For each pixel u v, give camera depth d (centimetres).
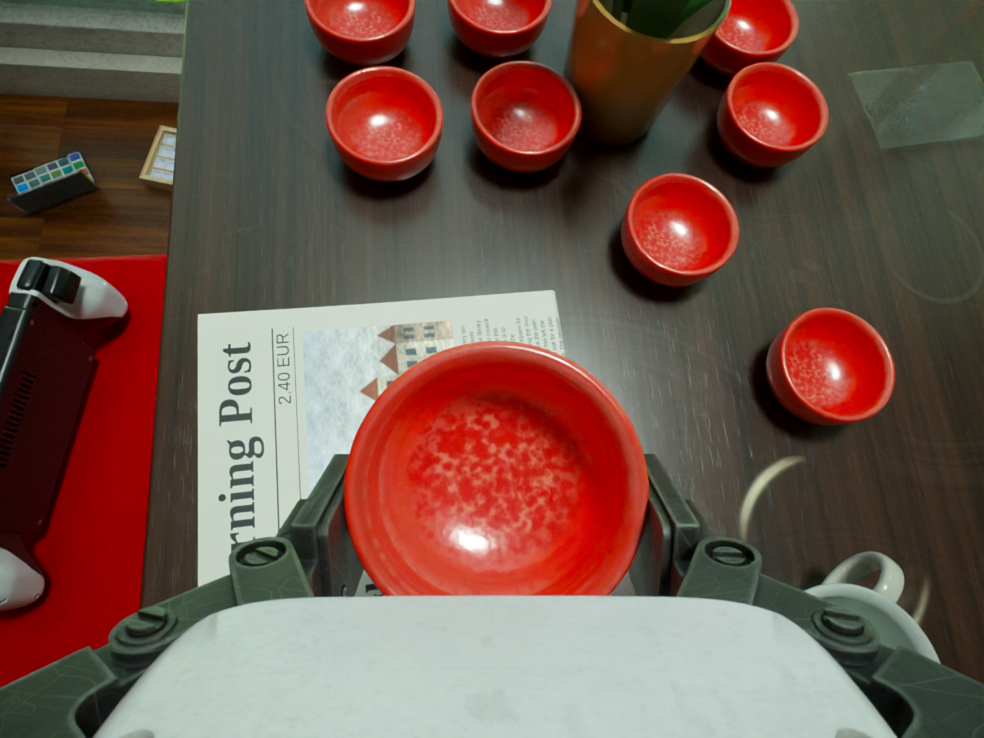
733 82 42.2
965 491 39.6
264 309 37.3
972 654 36.6
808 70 48.1
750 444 38.7
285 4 43.8
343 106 39.2
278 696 7.6
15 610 53.3
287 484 33.9
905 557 37.8
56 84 117.6
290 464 34.2
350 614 9.4
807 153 45.8
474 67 44.3
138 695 7.9
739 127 41.3
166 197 117.4
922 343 42.3
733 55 43.5
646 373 39.2
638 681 7.9
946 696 9.9
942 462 40.0
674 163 44.1
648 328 40.1
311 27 40.8
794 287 42.4
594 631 8.9
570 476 17.0
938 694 9.9
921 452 40.0
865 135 47.0
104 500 56.6
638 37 34.0
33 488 51.6
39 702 9.6
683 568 12.8
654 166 43.8
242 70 41.8
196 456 34.4
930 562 37.9
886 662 10.6
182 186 38.9
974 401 41.6
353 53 40.3
